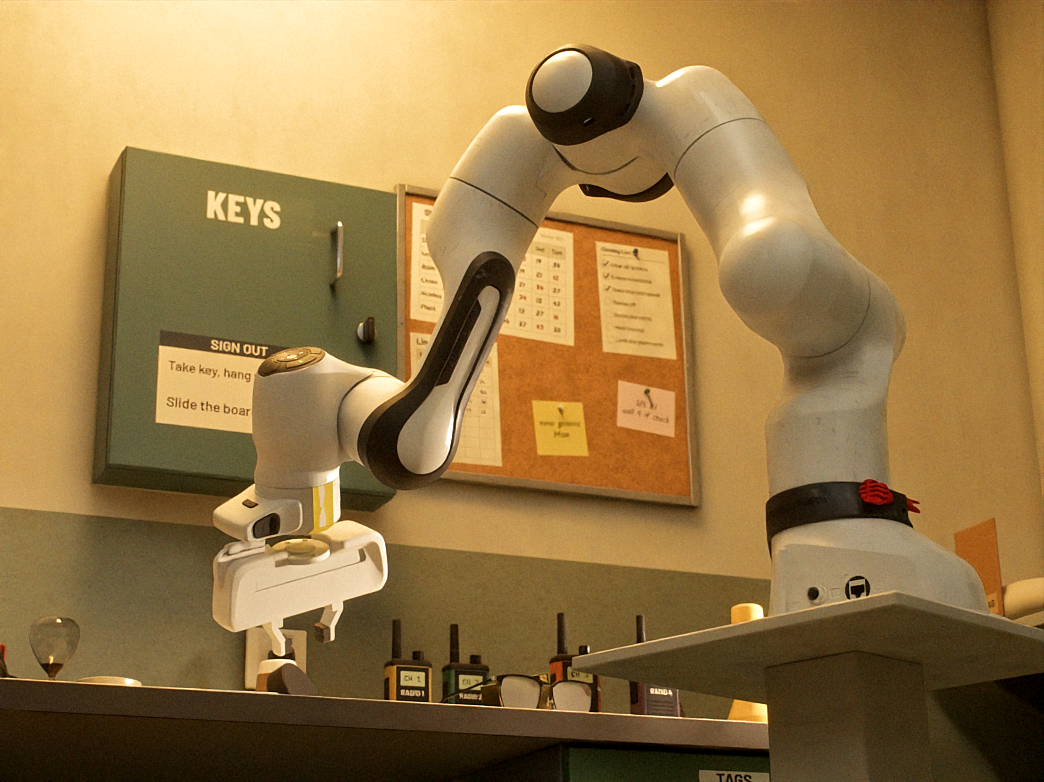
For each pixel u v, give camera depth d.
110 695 1.768
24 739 1.896
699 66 1.852
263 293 2.546
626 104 1.828
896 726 1.572
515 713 1.941
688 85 1.828
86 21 2.674
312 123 2.781
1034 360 3.226
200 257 2.523
